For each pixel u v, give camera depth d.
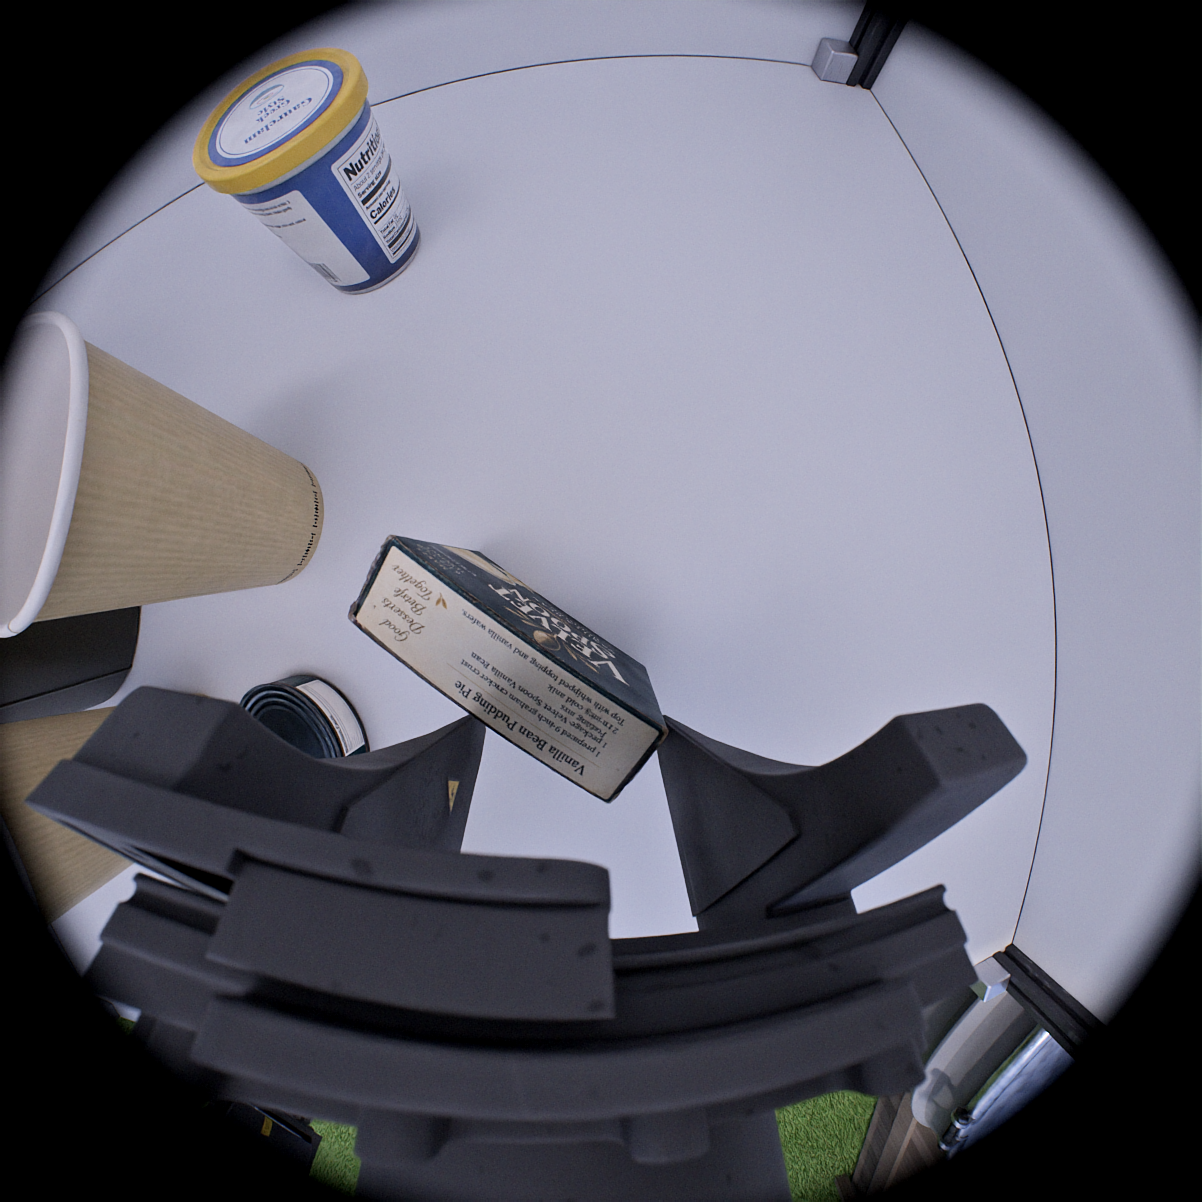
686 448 0.206
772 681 0.211
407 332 0.200
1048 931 0.193
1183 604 0.119
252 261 0.193
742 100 0.194
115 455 0.071
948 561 0.210
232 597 0.204
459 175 0.195
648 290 0.202
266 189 0.100
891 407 0.206
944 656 0.213
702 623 0.209
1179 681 0.123
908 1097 0.917
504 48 0.171
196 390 0.197
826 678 0.211
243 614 0.204
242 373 0.198
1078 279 0.132
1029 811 0.220
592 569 0.207
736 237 0.200
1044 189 0.125
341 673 0.207
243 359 0.197
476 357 0.202
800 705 0.212
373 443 0.202
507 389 0.203
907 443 0.207
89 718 0.118
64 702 0.150
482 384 0.202
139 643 0.203
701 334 0.203
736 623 0.209
